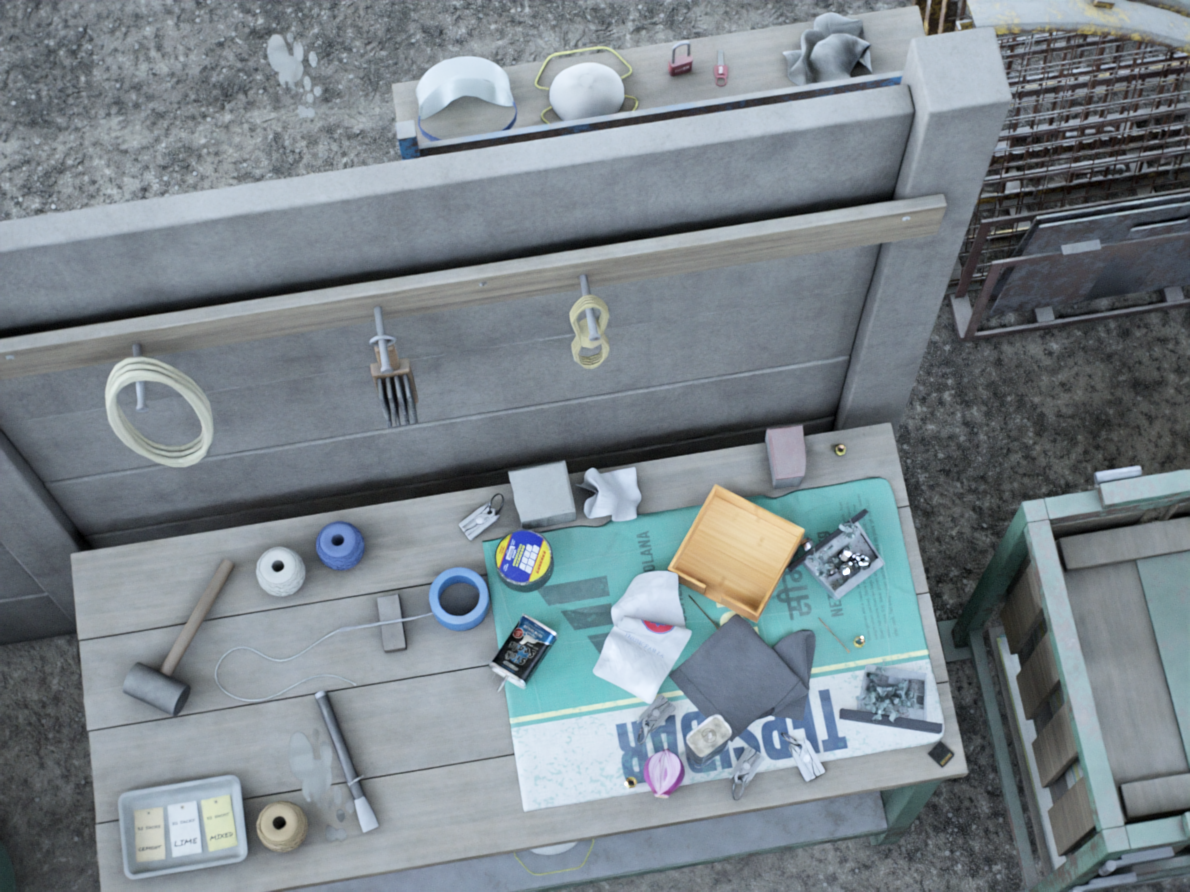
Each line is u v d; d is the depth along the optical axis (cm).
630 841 431.4
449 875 429.2
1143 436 481.2
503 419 389.6
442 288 319.5
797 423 418.5
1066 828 400.6
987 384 485.4
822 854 450.4
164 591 386.5
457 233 316.6
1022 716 440.8
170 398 356.1
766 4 518.3
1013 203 496.4
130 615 385.1
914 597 385.7
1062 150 500.0
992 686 446.9
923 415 483.0
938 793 454.6
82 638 383.7
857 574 383.5
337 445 387.8
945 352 488.1
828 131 306.1
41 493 380.5
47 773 456.5
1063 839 404.4
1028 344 488.7
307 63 513.3
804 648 380.0
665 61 358.6
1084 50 468.2
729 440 420.1
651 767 370.0
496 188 305.3
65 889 448.3
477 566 388.0
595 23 516.7
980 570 470.9
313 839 371.7
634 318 356.0
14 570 422.2
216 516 412.4
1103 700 379.9
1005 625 424.3
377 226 310.1
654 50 359.3
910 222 325.4
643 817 372.8
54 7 518.5
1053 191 497.0
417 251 319.9
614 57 358.9
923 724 374.2
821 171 317.6
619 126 349.6
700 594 386.0
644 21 516.8
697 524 386.5
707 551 387.7
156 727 378.4
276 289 324.0
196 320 316.1
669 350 372.8
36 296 312.8
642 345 368.7
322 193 300.9
